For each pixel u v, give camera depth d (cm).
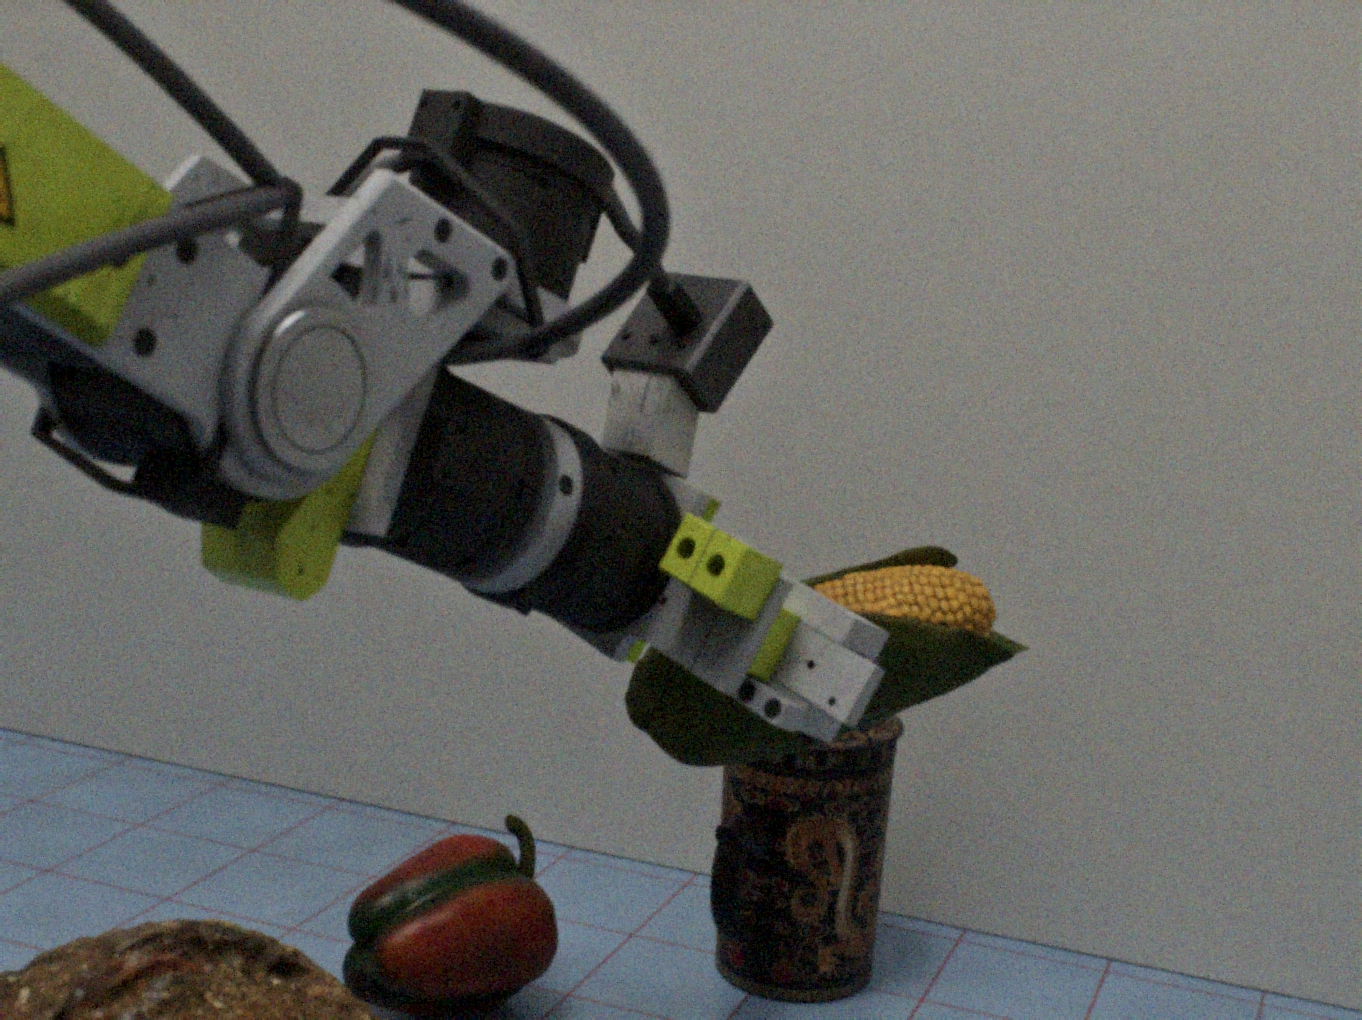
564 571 56.0
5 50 106.5
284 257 45.0
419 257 50.5
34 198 38.4
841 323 91.0
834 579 68.7
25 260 38.4
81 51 104.6
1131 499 87.2
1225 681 87.0
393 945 76.6
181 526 107.5
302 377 44.9
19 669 113.7
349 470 50.9
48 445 46.9
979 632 67.0
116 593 110.0
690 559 57.1
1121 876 90.4
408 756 104.3
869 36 88.2
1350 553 84.0
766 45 90.1
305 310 44.7
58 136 38.6
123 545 109.2
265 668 106.9
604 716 99.4
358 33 98.0
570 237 54.9
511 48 32.6
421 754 104.0
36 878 93.1
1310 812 86.6
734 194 91.9
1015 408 88.5
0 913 88.8
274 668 106.7
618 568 56.9
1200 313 84.7
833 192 90.0
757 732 67.2
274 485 46.0
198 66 102.0
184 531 107.4
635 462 62.6
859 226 89.8
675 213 93.2
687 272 93.5
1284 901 87.7
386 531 52.1
